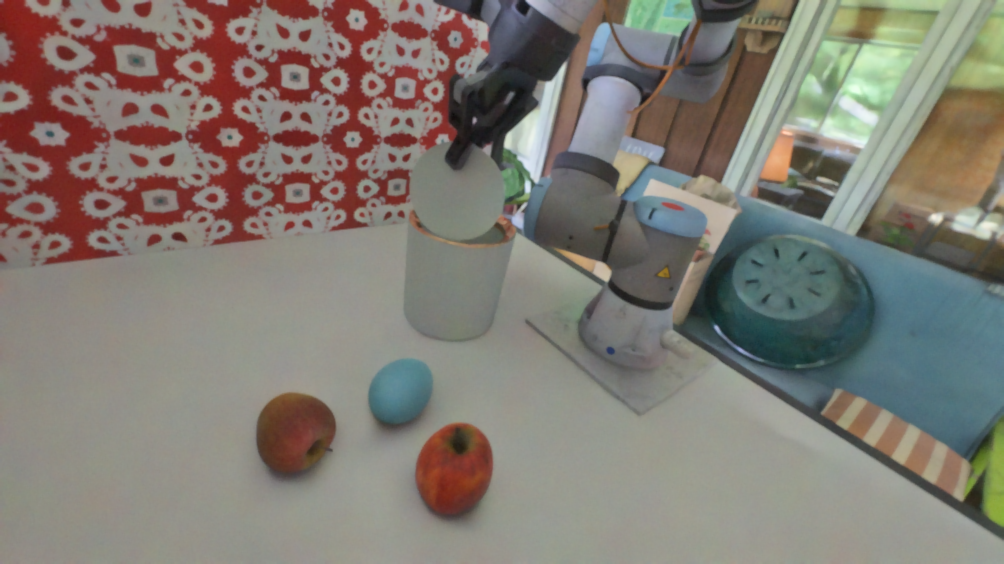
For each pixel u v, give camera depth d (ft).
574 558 1.139
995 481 3.567
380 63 2.298
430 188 1.587
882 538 1.367
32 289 1.671
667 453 1.512
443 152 1.540
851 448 1.706
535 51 1.210
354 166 2.466
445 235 1.625
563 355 1.898
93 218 1.845
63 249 1.830
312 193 2.384
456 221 1.600
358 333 1.782
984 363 4.148
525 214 1.859
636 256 1.738
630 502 1.315
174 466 1.165
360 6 2.116
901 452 3.591
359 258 2.331
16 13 1.476
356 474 1.236
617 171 1.857
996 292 4.265
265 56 1.966
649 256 1.716
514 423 1.506
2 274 1.717
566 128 9.797
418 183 1.592
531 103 1.527
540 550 1.141
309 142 2.253
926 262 4.678
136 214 1.932
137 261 1.950
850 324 4.362
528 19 1.171
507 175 7.117
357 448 1.310
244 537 1.044
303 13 1.982
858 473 1.594
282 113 2.113
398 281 2.195
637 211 1.741
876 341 4.633
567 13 1.173
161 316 1.665
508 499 1.251
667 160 8.118
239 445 1.251
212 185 2.065
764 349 4.710
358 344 1.722
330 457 1.268
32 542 0.964
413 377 1.359
